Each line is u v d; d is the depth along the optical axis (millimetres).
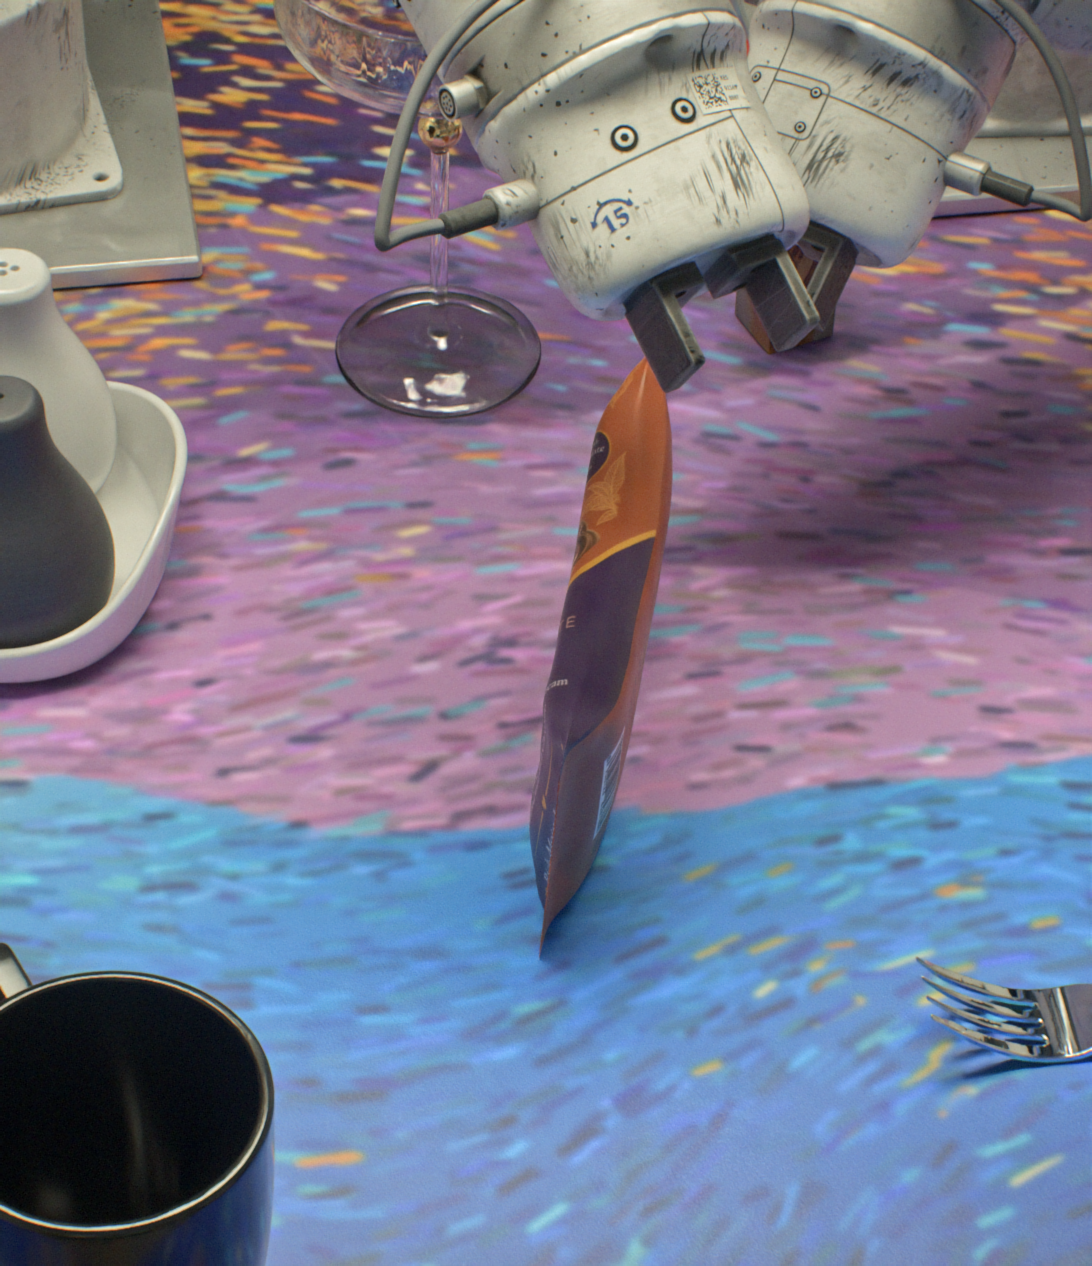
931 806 1105
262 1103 881
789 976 1054
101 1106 938
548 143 945
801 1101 1021
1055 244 1307
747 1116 1017
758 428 1230
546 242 952
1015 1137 1014
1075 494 1210
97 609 1131
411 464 1212
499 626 1157
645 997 1047
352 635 1152
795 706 1134
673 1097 1021
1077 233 1312
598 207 941
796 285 963
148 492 1189
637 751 1118
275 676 1138
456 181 1325
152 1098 937
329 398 1235
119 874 1076
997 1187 1001
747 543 1188
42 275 1135
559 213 946
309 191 1318
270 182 1321
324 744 1117
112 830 1089
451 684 1137
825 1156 1007
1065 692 1142
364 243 1297
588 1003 1045
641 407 1121
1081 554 1188
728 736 1124
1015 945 1065
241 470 1207
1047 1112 1021
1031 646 1157
